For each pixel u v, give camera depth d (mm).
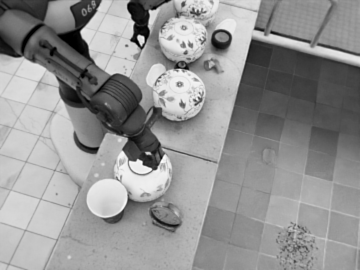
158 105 886
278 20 1281
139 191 778
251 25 1130
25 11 557
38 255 1577
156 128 938
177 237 812
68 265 770
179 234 816
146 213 833
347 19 1307
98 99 529
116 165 800
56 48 528
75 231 803
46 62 541
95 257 781
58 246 786
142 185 775
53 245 1601
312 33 1263
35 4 785
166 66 1033
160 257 790
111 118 547
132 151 599
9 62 2039
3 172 1740
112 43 2153
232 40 1096
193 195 860
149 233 812
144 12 1055
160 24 1106
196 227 826
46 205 1680
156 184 783
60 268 766
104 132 1460
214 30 1110
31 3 778
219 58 1060
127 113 552
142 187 776
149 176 778
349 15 1317
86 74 528
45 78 2006
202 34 980
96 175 867
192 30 970
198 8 1022
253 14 1153
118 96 536
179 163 896
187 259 792
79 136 1469
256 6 1170
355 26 1293
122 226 815
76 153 1528
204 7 1025
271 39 1246
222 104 986
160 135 930
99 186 756
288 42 1241
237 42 1093
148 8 1044
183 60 989
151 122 637
